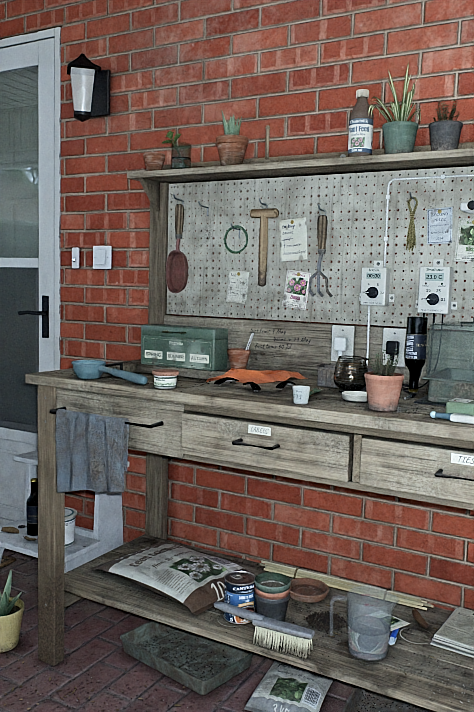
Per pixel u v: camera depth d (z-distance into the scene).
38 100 2.695
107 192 2.561
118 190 2.532
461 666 1.689
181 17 2.343
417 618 1.921
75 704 1.878
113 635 2.251
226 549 2.418
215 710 1.873
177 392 1.732
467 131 1.916
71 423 1.872
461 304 1.921
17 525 2.528
